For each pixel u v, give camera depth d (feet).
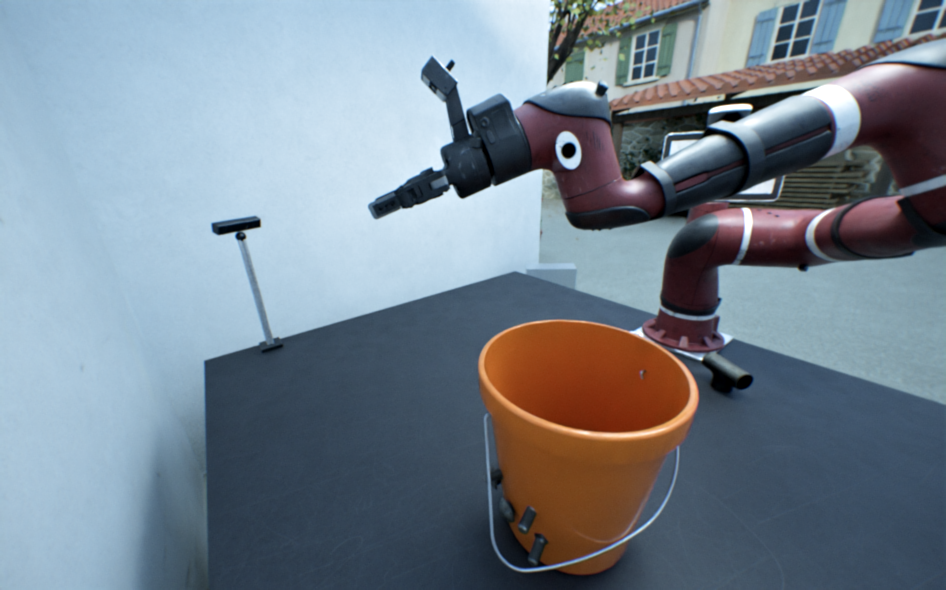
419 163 5.716
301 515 1.818
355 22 4.602
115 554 2.013
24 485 1.476
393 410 2.564
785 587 1.432
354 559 1.604
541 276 6.994
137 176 3.724
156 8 3.487
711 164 1.423
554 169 1.552
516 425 1.203
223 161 4.139
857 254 1.899
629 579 1.482
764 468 1.968
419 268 6.269
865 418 2.294
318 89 4.545
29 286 1.998
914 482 1.849
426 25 5.186
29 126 2.713
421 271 6.313
